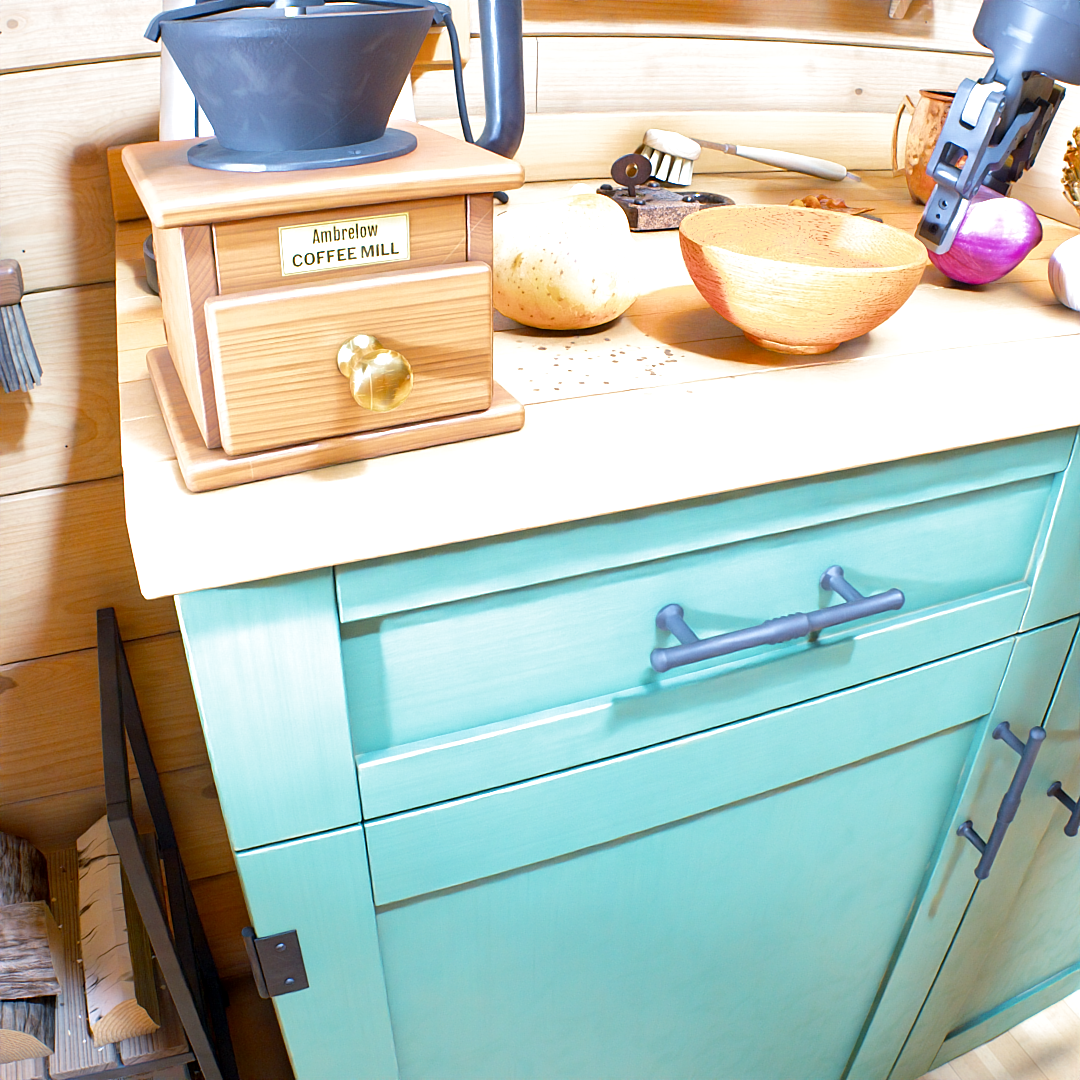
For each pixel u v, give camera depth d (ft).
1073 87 2.426
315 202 1.053
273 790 1.439
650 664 1.641
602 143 2.673
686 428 1.337
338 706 1.410
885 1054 2.875
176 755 3.188
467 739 1.539
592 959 2.005
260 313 1.076
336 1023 1.765
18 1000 2.446
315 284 1.103
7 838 2.930
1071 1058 3.452
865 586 1.756
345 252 1.123
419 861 1.628
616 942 2.006
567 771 1.662
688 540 1.508
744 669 1.700
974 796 2.244
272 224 1.072
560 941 1.930
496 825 1.654
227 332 1.069
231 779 1.401
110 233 2.369
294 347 1.112
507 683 1.544
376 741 1.502
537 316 1.579
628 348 1.579
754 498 1.518
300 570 1.219
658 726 1.684
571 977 2.011
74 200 2.296
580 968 2.006
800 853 2.104
